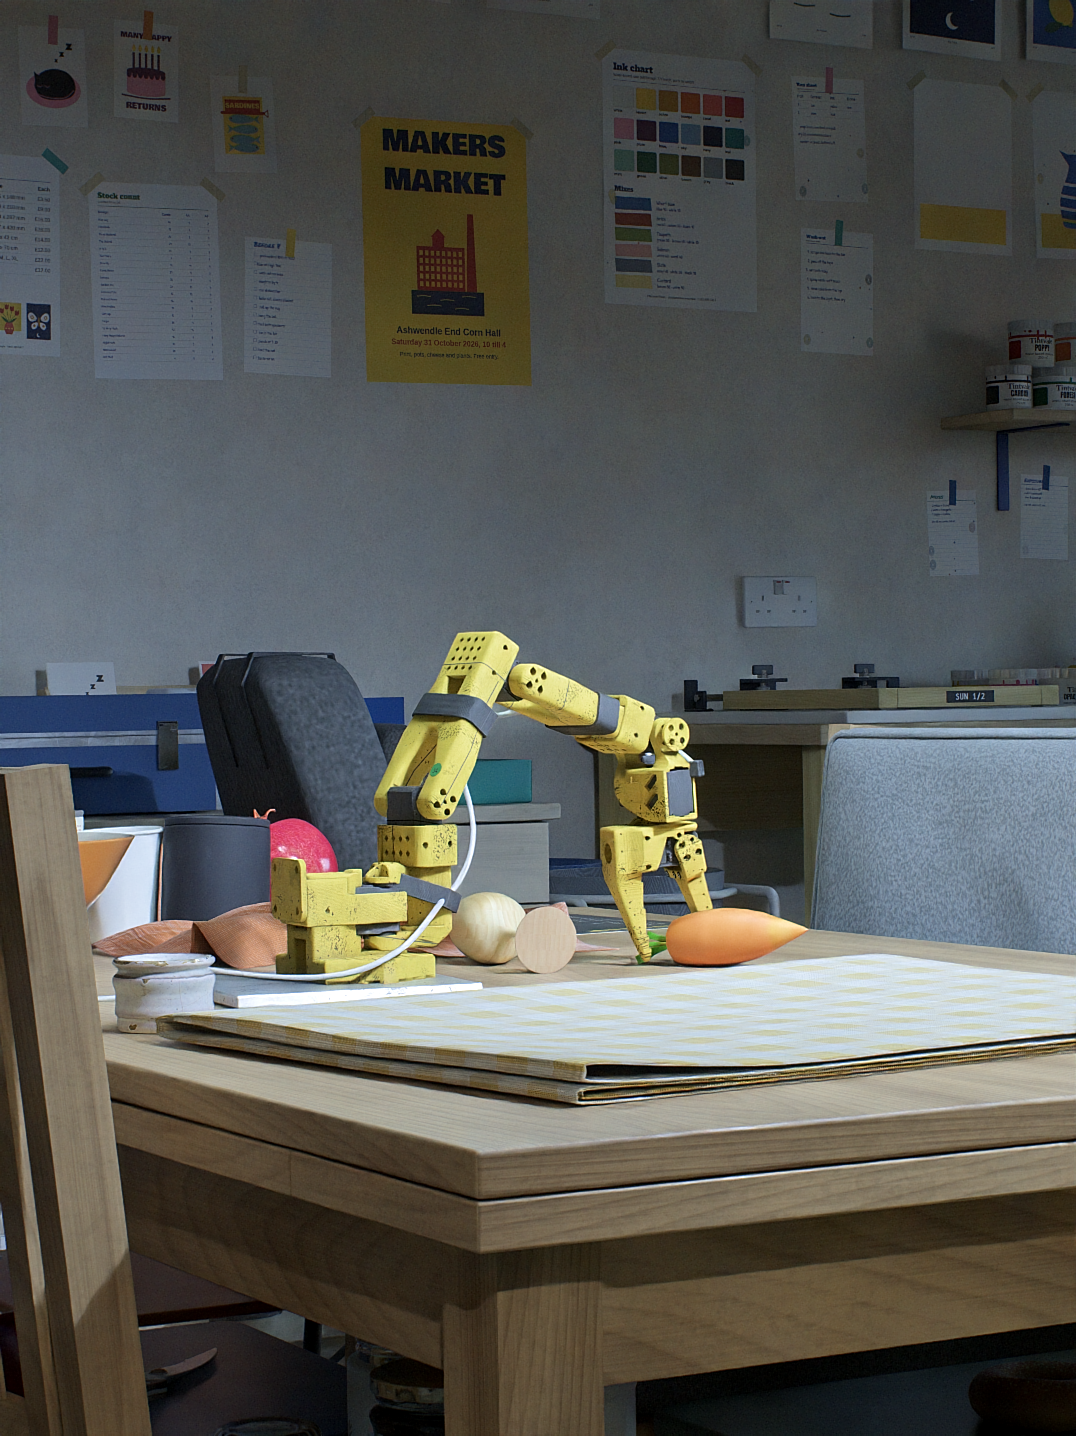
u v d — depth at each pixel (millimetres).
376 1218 1523
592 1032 1825
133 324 4944
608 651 5347
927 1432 2165
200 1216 1861
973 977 2082
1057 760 2582
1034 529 5768
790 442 5519
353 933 2206
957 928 2674
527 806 4453
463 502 5217
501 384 5250
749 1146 1502
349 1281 1688
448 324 5204
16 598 4854
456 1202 1451
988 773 2658
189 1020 1883
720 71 5452
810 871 4751
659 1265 1571
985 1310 1664
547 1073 1595
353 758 3493
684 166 5418
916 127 5645
